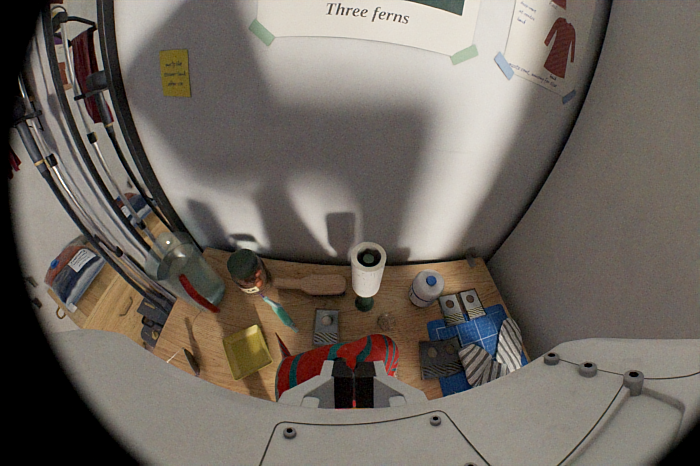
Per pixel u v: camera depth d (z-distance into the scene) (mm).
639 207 157
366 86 230
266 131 236
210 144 224
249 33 161
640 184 159
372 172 304
